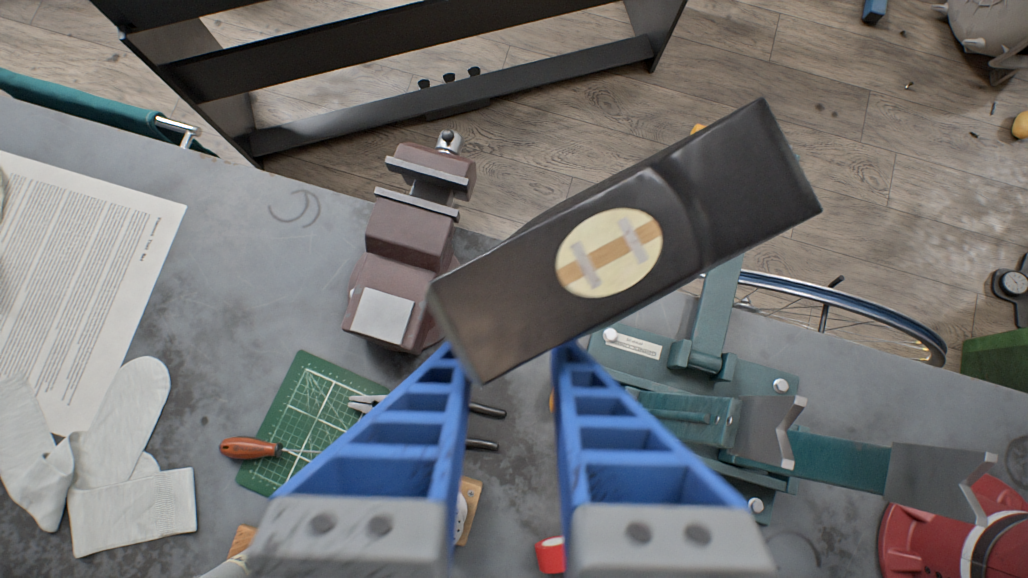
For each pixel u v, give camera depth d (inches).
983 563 22.32
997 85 71.04
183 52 52.75
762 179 5.42
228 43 71.50
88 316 28.65
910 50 71.85
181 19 43.85
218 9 43.91
